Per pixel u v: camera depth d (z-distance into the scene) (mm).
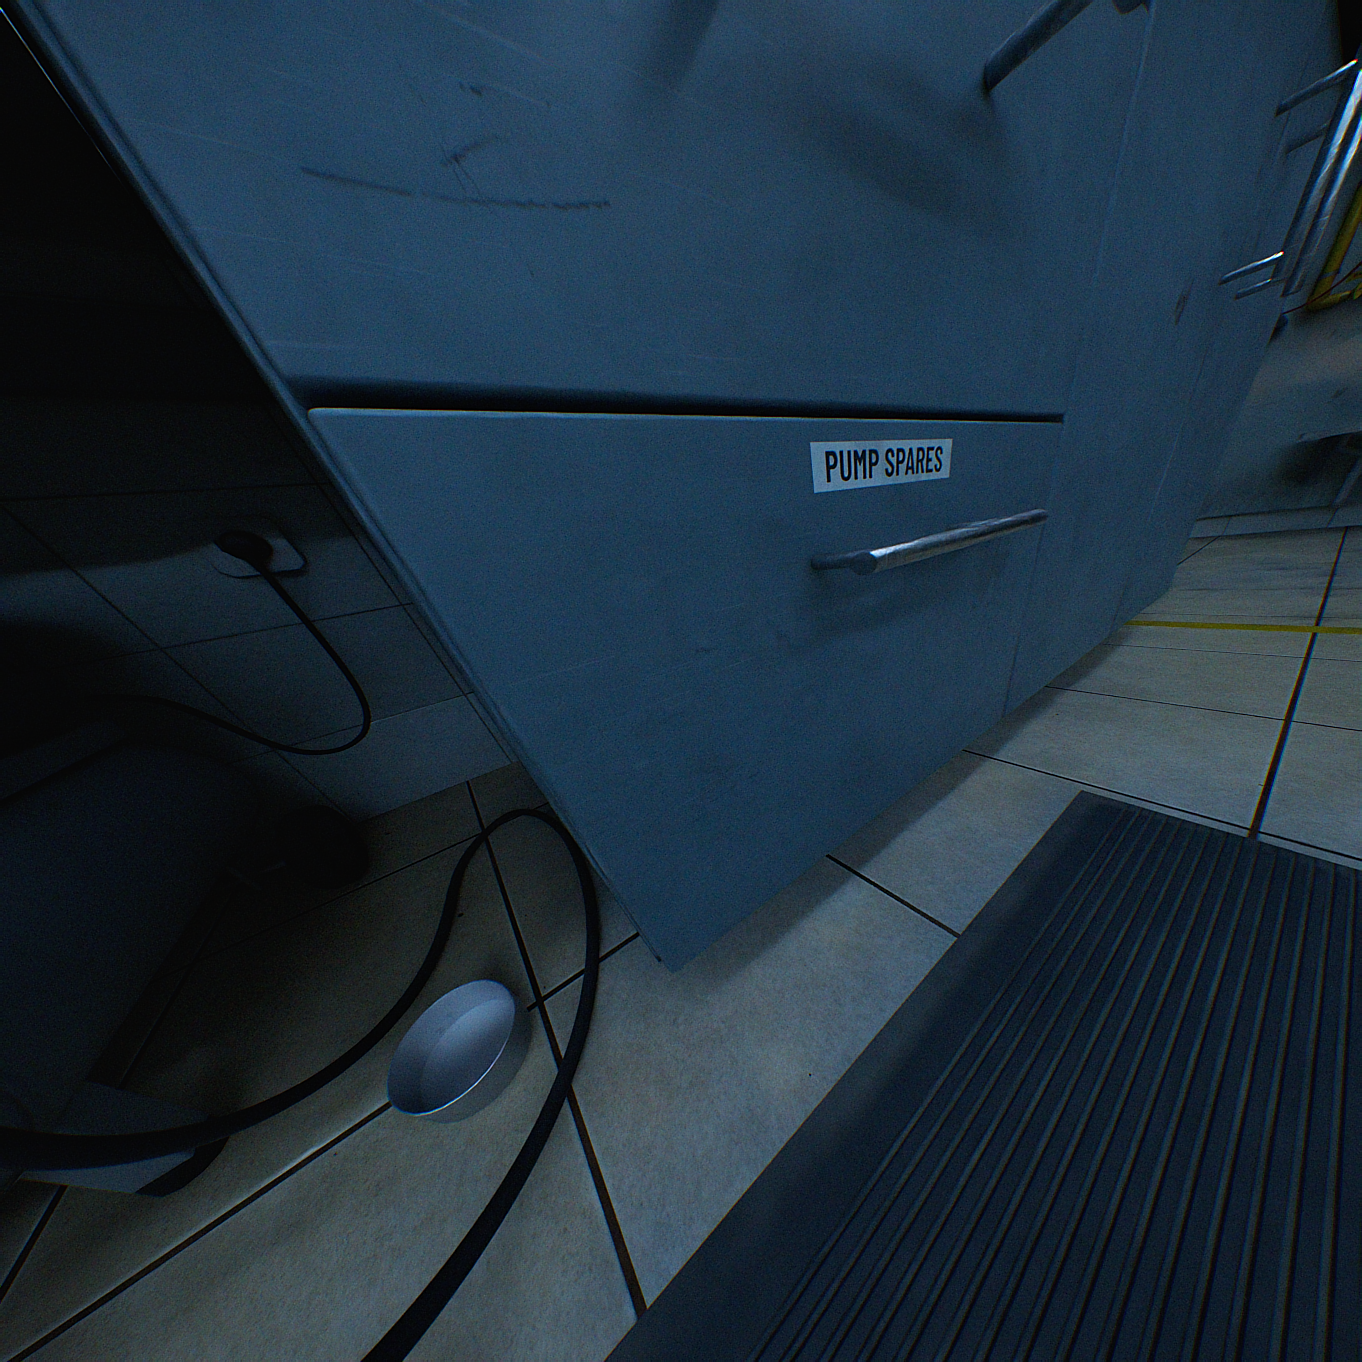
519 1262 202
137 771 367
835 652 222
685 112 105
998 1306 169
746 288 129
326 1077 261
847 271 148
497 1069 262
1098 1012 256
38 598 404
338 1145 258
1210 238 333
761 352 139
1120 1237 179
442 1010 308
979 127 161
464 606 113
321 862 438
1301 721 495
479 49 82
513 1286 195
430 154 83
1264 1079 217
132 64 63
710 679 176
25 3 66
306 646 530
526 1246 206
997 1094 228
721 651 174
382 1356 149
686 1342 173
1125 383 331
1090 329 267
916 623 263
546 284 100
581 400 115
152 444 412
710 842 214
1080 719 577
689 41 101
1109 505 411
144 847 307
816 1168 214
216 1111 287
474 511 107
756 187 121
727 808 212
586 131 95
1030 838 395
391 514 98
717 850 220
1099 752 501
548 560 122
